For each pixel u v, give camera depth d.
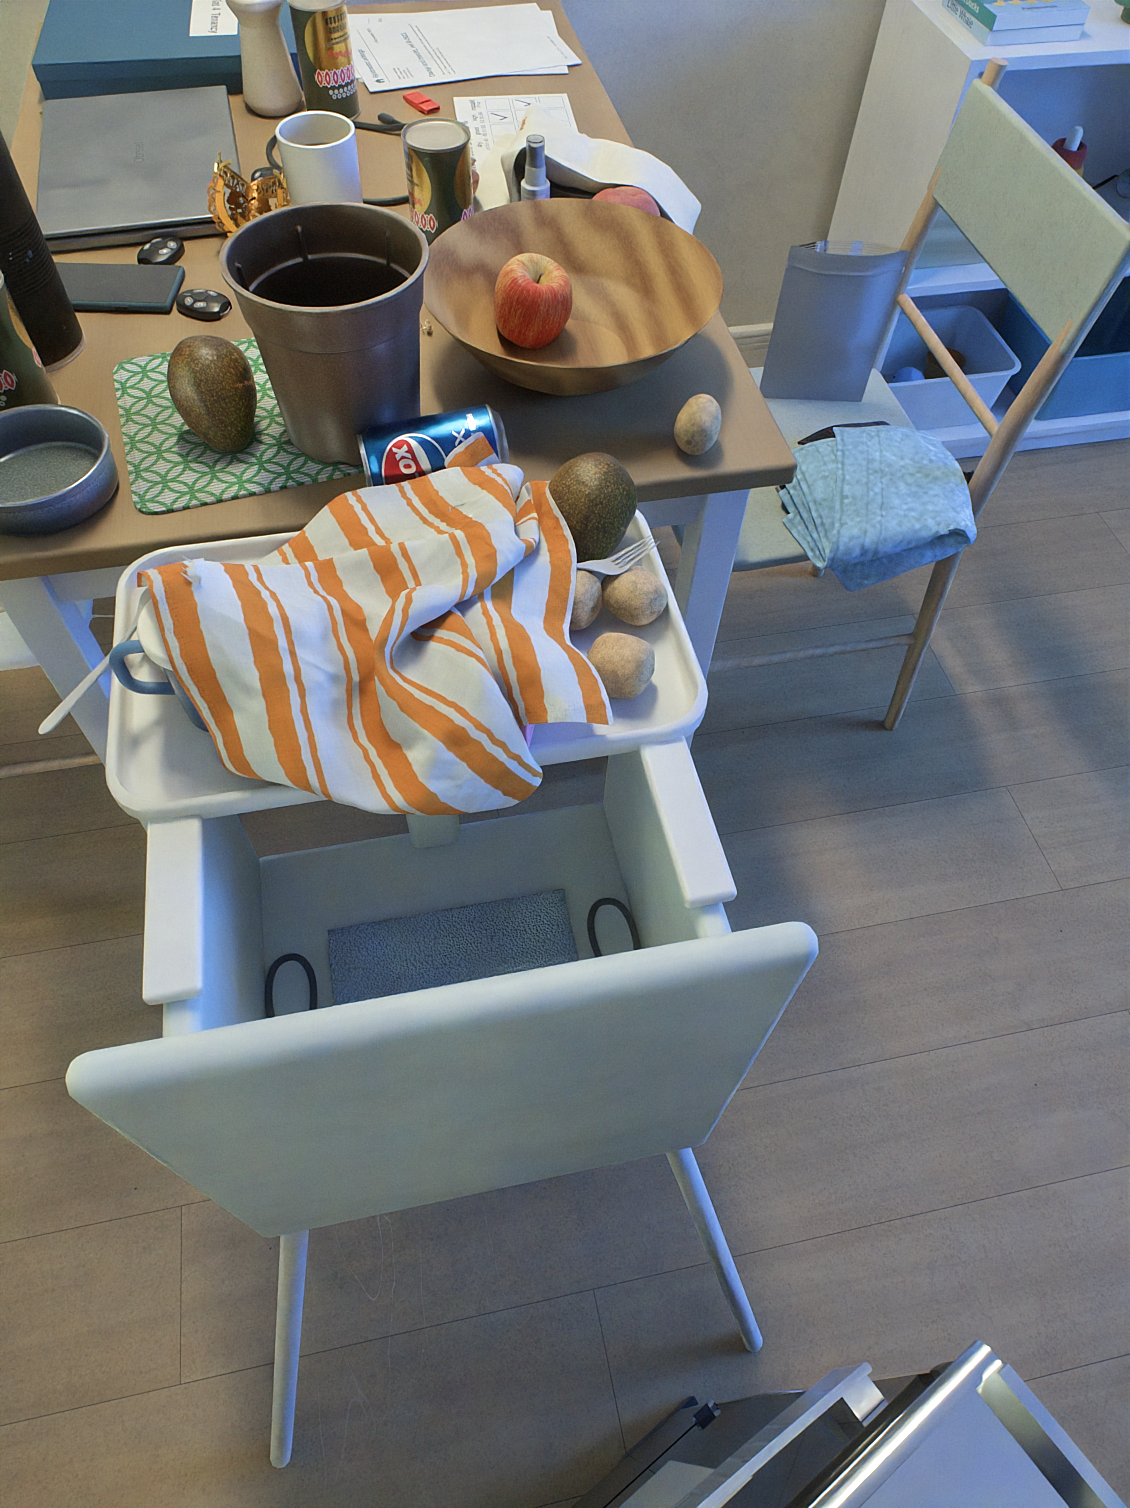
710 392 0.948
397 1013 0.432
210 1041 0.423
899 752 1.624
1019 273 1.126
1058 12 1.401
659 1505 0.606
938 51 1.464
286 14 1.313
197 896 0.620
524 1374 1.122
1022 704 1.686
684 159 1.741
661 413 0.928
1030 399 1.124
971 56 1.398
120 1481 1.059
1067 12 1.404
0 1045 1.319
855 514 1.204
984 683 1.711
